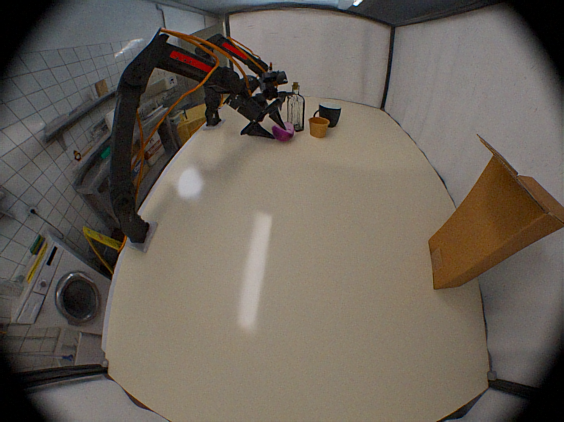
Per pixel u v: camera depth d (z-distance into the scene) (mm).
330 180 419
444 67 205
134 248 302
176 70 208
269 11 404
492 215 97
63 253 373
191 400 122
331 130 589
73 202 671
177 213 372
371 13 659
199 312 242
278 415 121
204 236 334
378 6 462
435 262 252
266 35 562
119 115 151
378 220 344
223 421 102
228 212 369
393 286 254
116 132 164
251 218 357
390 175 435
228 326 231
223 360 191
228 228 344
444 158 406
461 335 133
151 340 189
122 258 295
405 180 425
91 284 587
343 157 480
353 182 415
